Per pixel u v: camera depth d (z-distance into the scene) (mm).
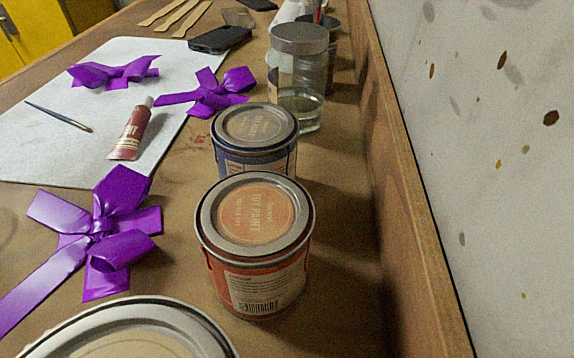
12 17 1662
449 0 229
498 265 145
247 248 185
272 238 195
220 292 233
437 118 231
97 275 272
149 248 272
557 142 118
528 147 132
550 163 120
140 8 841
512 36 151
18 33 1721
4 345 230
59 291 262
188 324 130
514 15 151
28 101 473
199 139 420
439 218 212
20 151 387
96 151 391
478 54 181
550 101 123
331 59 473
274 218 207
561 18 121
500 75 158
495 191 153
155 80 533
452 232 192
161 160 387
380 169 321
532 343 121
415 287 198
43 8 1609
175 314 133
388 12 431
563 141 115
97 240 287
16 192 342
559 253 112
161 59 597
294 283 224
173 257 288
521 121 139
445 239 200
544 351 115
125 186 318
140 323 133
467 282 170
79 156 383
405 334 208
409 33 322
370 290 269
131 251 263
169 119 447
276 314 245
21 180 350
